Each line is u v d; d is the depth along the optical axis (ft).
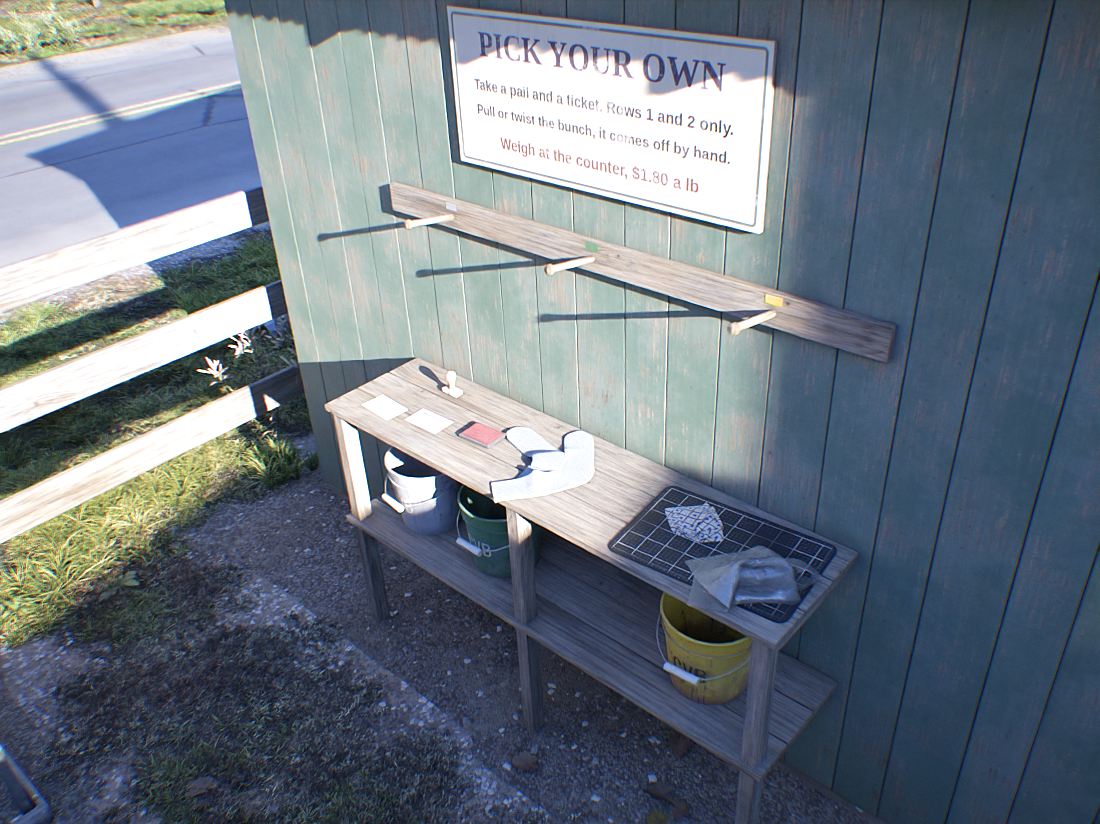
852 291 6.198
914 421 6.288
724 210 6.549
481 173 8.139
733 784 8.631
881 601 7.121
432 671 9.949
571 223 7.659
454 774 8.842
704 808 8.435
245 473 13.204
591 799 8.561
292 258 10.898
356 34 8.485
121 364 10.950
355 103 8.911
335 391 11.539
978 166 5.331
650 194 6.928
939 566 6.633
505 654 10.106
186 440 11.930
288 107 9.689
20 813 8.572
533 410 8.971
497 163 7.880
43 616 10.911
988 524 6.233
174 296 18.531
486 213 8.196
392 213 9.239
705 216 6.678
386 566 11.409
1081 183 5.010
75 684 9.937
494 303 8.758
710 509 7.484
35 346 16.999
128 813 8.624
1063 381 5.510
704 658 7.280
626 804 8.503
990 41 5.023
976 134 5.266
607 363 8.063
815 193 6.085
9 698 9.887
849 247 6.081
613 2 6.513
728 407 7.345
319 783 8.819
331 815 8.460
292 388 12.921
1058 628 6.207
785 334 6.700
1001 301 5.560
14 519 10.590
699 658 7.299
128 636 10.577
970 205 5.451
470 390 9.342
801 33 5.705
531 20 7.001
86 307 18.232
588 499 7.750
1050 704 6.494
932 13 5.160
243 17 9.558
